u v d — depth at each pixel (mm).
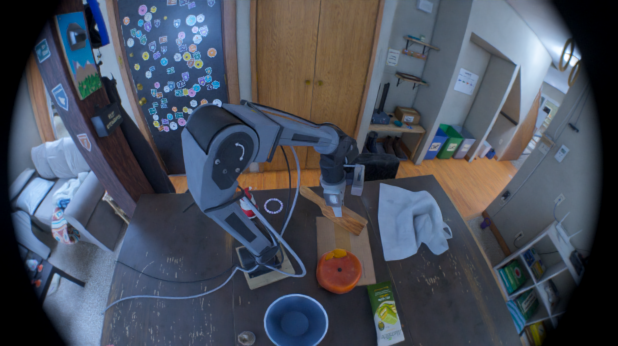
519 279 880
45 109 867
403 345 311
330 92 1541
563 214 640
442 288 422
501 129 2524
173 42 1011
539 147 929
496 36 1083
